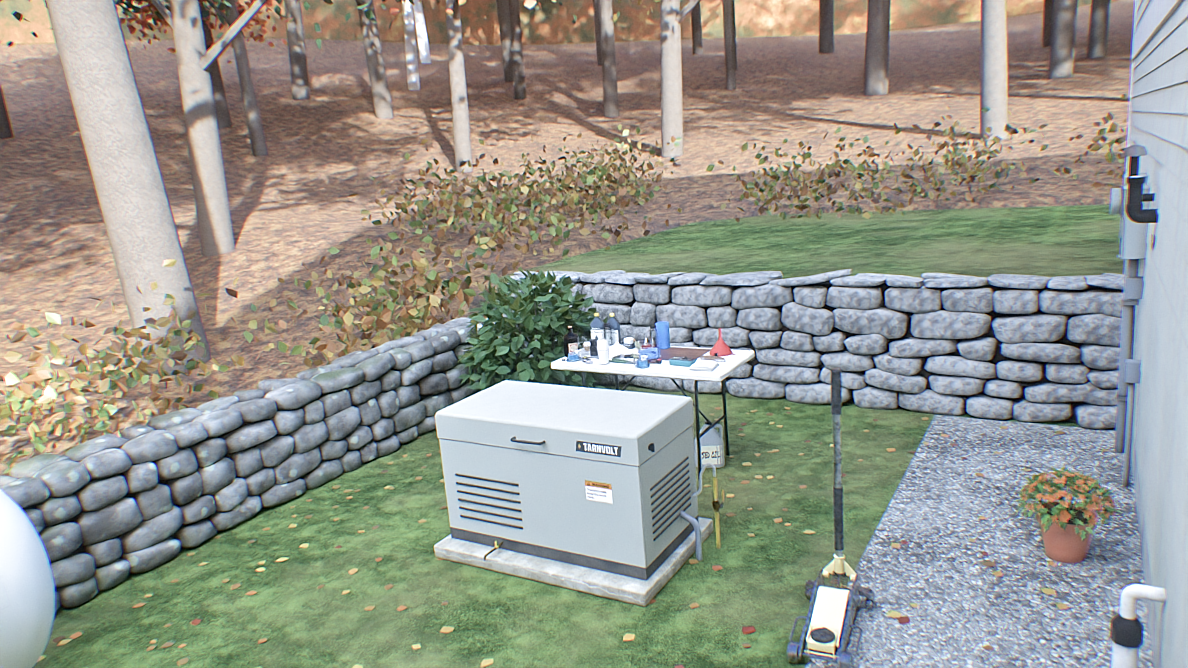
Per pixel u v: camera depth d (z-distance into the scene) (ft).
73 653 12.729
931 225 31.303
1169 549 9.147
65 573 13.921
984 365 19.206
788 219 37.709
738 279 21.811
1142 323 14.819
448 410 14.540
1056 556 13.045
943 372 19.698
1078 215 30.743
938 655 11.009
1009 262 22.063
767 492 16.467
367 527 16.345
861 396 20.850
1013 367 18.857
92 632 13.288
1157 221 12.743
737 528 15.052
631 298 23.686
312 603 13.634
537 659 11.633
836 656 10.941
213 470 16.304
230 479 16.667
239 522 16.833
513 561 13.972
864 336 20.469
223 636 12.864
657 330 18.537
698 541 13.911
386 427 20.284
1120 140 33.956
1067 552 12.915
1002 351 18.996
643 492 12.768
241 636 12.823
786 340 21.550
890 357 20.249
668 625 12.198
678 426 13.755
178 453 15.723
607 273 24.548
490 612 12.933
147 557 15.104
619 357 18.169
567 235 30.724
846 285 20.463
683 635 11.921
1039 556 13.265
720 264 25.824
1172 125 11.091
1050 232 26.968
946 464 17.107
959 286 19.070
